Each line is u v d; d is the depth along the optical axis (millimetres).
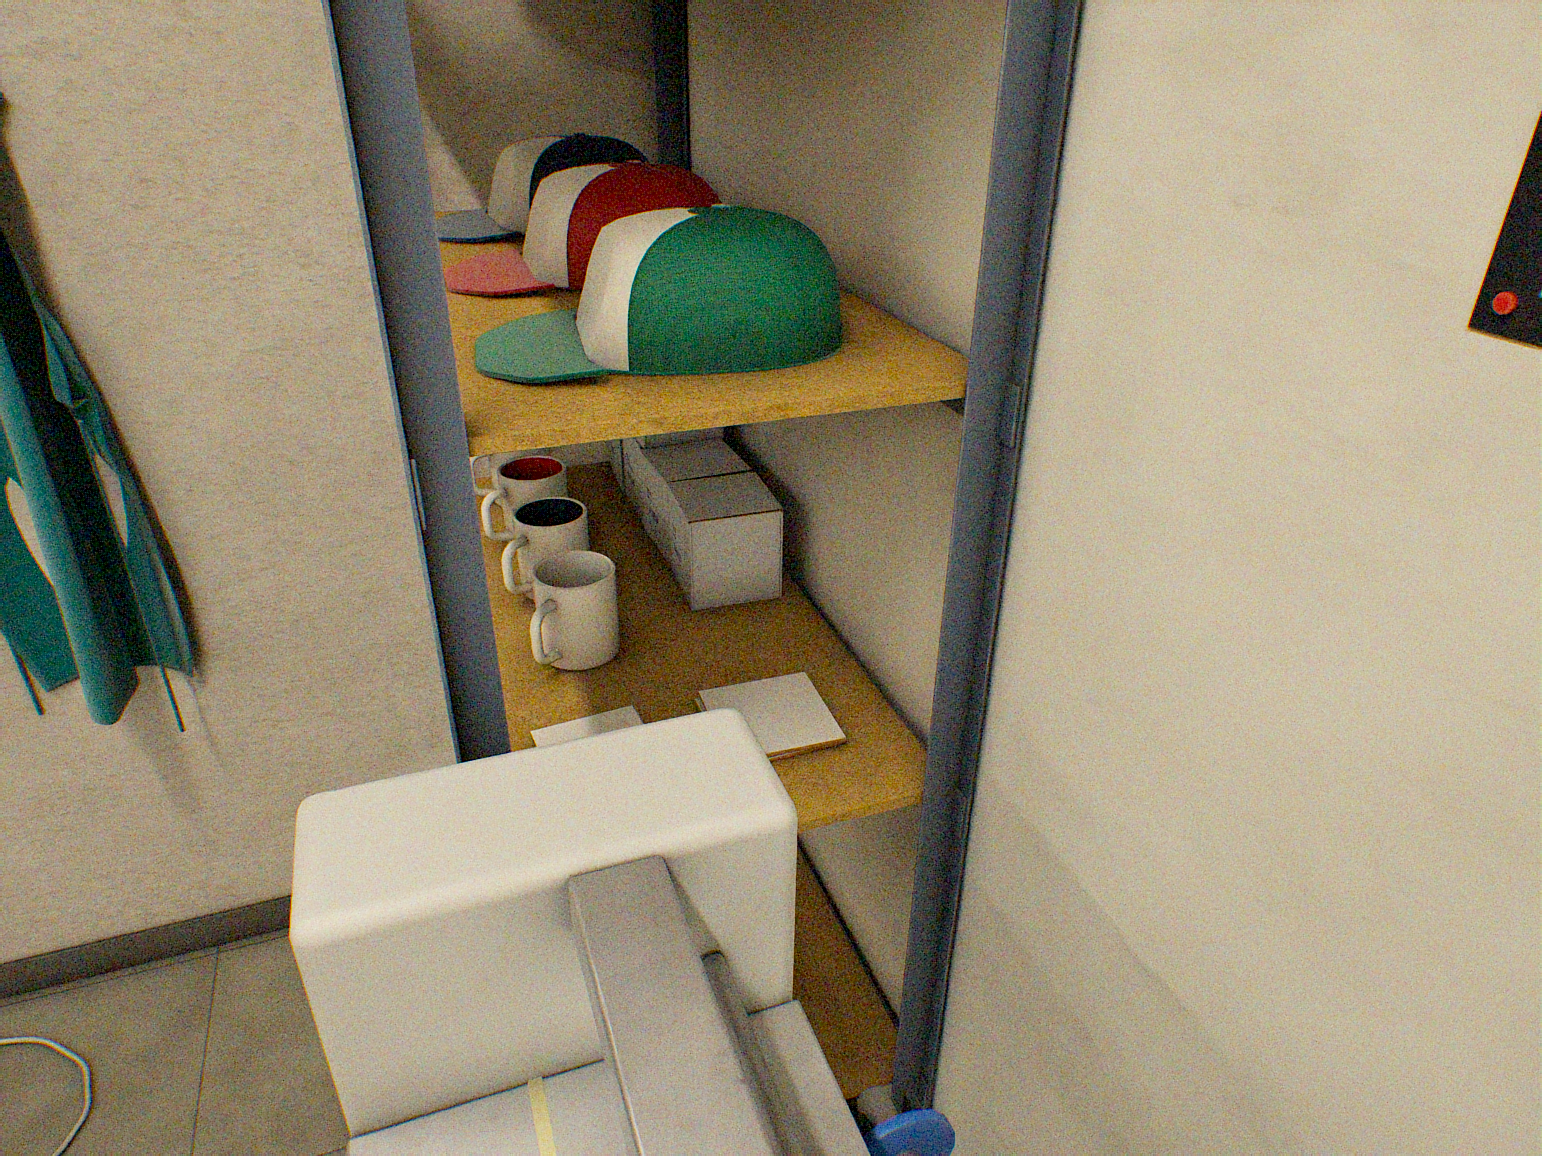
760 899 567
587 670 1013
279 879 1788
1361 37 421
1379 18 413
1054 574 693
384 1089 533
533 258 922
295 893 495
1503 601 403
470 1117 549
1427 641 437
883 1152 649
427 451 576
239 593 1533
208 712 1602
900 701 970
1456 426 410
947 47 714
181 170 1266
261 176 1299
